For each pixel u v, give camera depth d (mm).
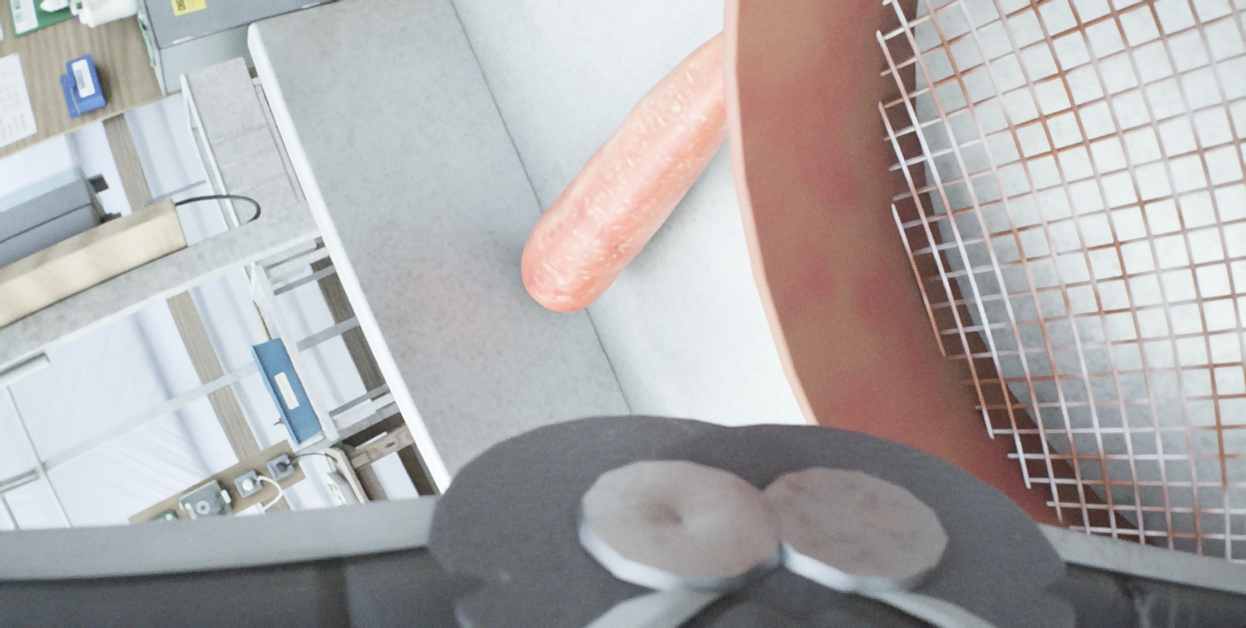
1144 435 138
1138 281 128
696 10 200
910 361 152
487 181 313
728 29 109
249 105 2195
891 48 143
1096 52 116
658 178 202
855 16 129
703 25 200
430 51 305
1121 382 139
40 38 2303
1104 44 114
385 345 282
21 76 2255
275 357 2256
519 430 308
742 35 110
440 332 294
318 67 277
